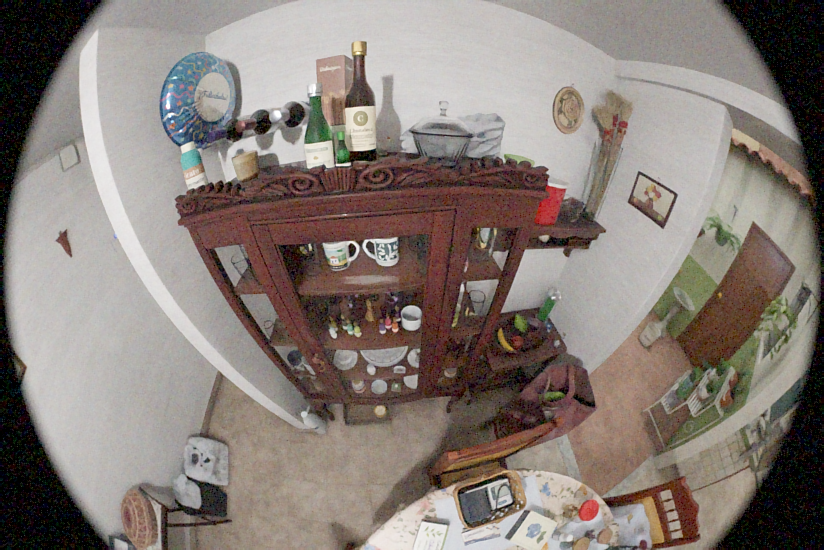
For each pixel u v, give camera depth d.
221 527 0.528
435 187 0.440
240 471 0.968
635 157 0.607
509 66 0.566
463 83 0.613
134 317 0.718
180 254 0.473
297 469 1.108
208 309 0.599
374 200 0.436
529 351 1.109
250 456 1.091
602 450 1.079
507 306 1.406
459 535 0.465
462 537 0.436
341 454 1.254
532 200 0.493
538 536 0.371
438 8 0.424
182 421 0.906
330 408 1.529
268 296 0.595
